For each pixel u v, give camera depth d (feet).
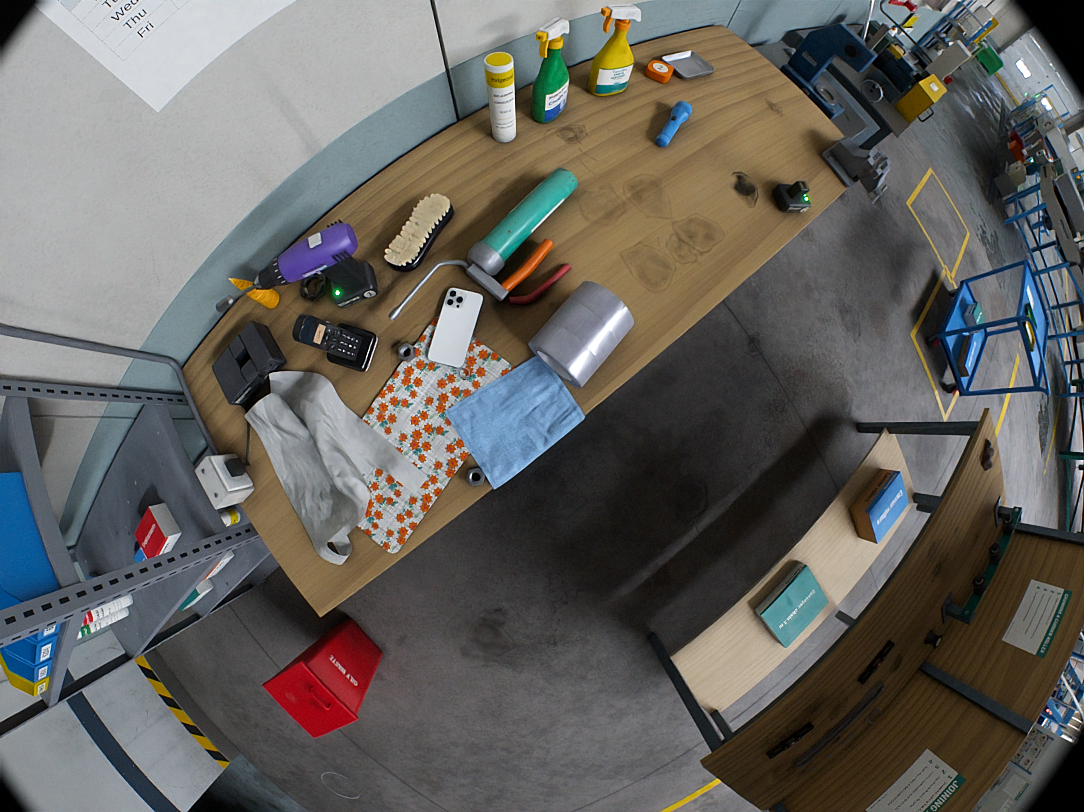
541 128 2.380
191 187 1.348
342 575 2.312
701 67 2.396
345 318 2.348
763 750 2.399
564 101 2.266
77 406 1.527
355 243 1.777
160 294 1.713
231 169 1.480
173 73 0.721
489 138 2.378
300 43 1.088
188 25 0.569
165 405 2.302
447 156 2.374
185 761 3.653
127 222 1.131
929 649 2.410
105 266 1.174
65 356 1.220
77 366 1.363
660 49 2.409
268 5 0.765
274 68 1.123
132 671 4.139
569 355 1.961
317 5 0.933
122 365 1.774
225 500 2.024
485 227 2.361
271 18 0.844
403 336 2.345
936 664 2.222
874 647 2.420
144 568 1.375
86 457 1.868
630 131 2.382
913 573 2.437
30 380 0.996
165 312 1.861
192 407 2.213
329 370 2.341
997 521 2.417
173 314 1.943
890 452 4.502
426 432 2.323
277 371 2.321
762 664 4.432
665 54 2.407
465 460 2.330
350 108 1.725
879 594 2.645
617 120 2.384
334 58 1.312
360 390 2.338
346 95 1.611
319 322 1.862
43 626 0.555
